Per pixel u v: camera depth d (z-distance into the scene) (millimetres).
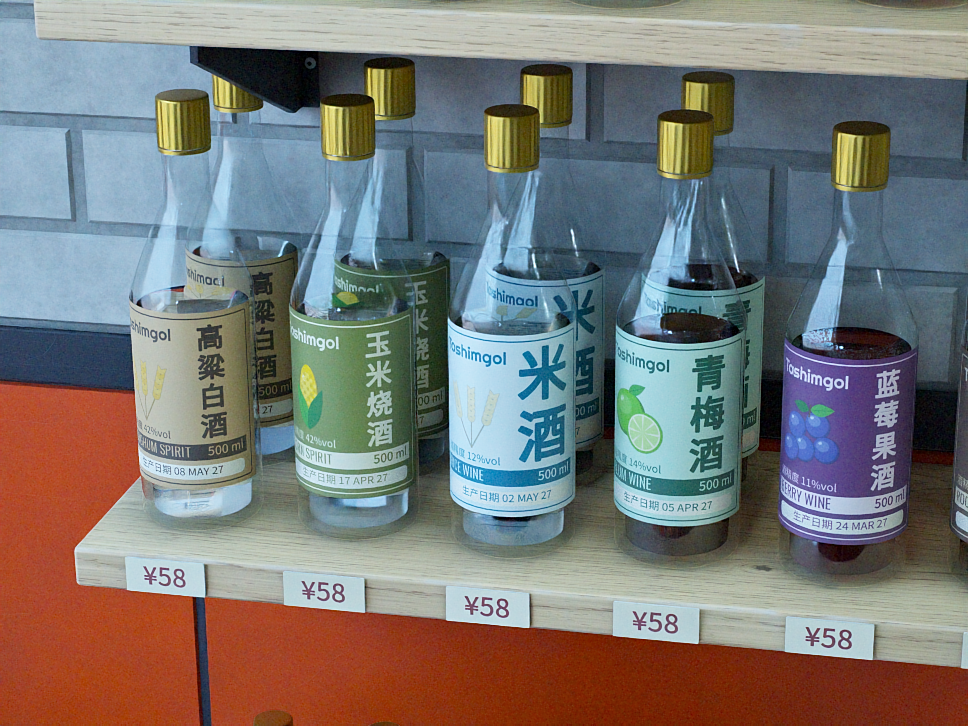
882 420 1345
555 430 1400
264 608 1709
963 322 1525
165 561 1430
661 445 1380
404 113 1476
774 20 1248
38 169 1629
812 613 1354
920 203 1502
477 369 1384
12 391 1693
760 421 1572
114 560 1441
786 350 1363
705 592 1380
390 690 1709
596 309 1487
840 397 1338
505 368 1377
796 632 1355
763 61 1249
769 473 1544
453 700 1701
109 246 1637
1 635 1767
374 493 1437
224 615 1718
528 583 1393
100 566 1444
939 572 1402
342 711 1724
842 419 1343
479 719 1702
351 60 1552
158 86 1588
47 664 1767
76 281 1652
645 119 1523
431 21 1281
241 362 1439
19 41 1599
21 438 1705
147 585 1439
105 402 1680
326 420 1422
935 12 1265
